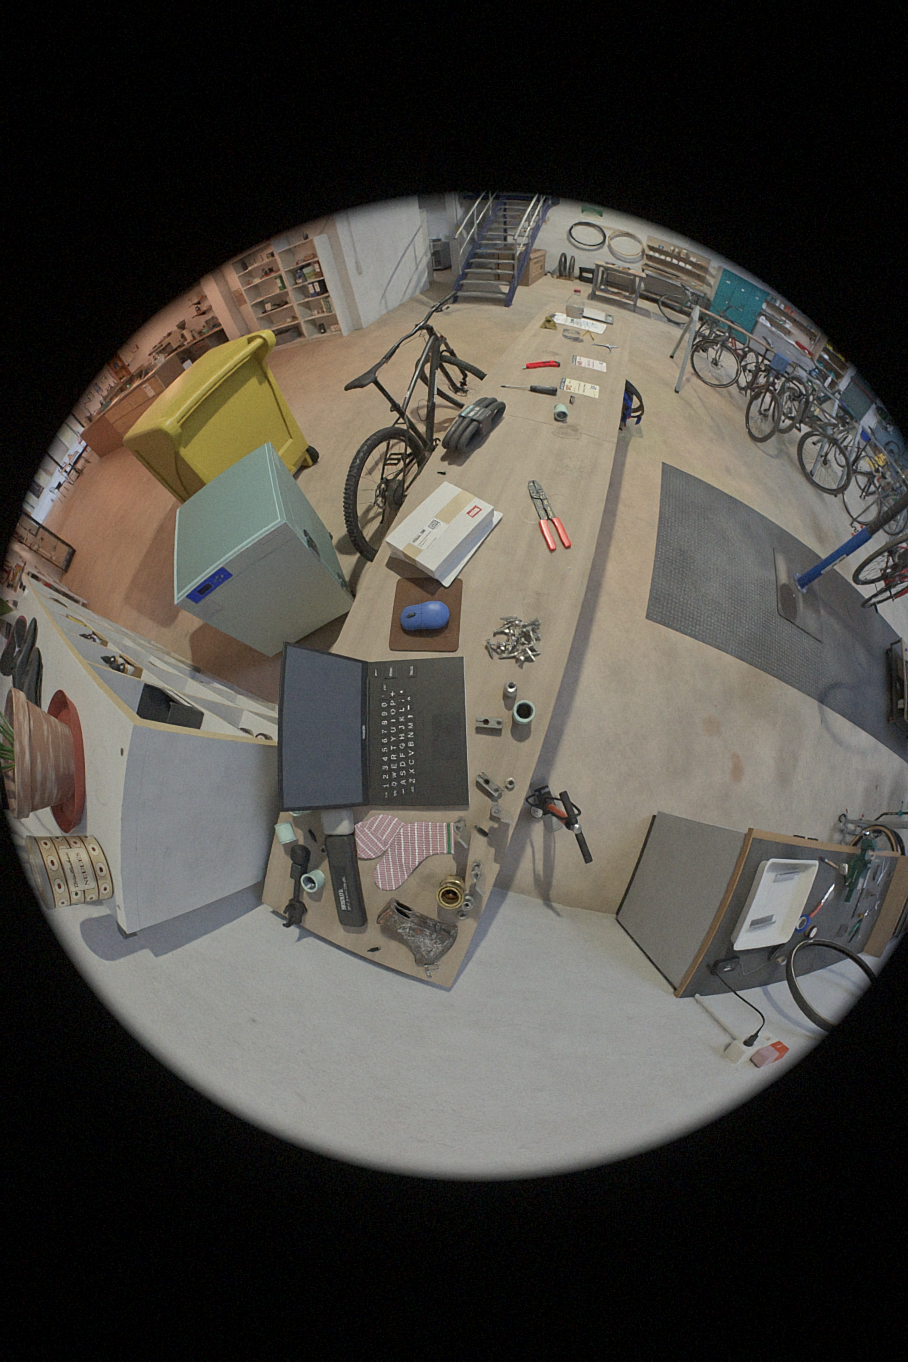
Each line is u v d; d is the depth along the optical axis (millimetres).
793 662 1780
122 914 260
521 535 859
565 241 2360
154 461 1081
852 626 1814
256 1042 279
